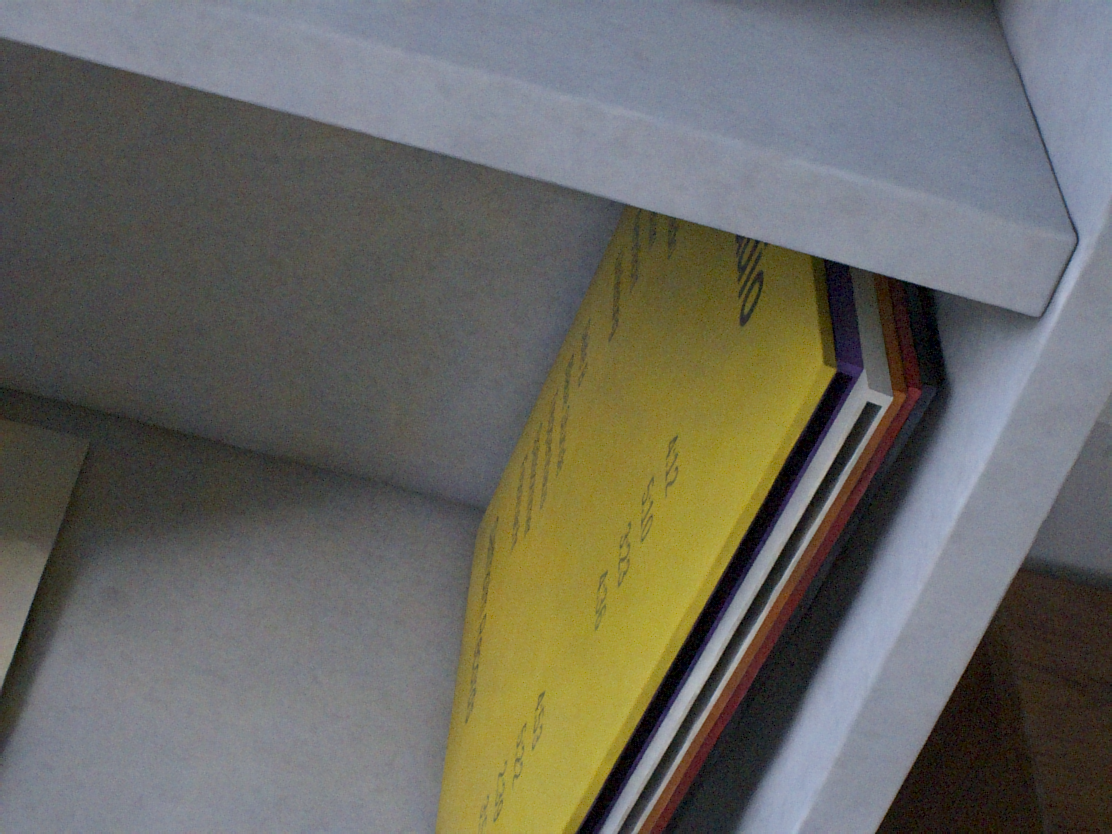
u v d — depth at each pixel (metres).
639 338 0.646
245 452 0.859
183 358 0.837
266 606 0.783
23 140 0.780
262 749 0.719
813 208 0.381
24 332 0.833
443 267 0.804
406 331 0.823
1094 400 0.399
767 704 0.532
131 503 0.810
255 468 0.852
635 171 0.379
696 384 0.544
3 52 0.758
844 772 0.462
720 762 0.568
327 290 0.814
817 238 0.385
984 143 0.408
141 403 0.852
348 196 0.788
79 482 0.812
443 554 0.840
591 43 0.393
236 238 0.801
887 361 0.441
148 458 0.837
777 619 0.475
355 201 0.789
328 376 0.838
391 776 0.726
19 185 0.792
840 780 0.464
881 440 0.443
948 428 0.437
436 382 0.837
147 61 0.370
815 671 0.493
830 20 0.442
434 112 0.374
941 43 0.450
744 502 0.456
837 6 0.450
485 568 0.800
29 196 0.795
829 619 0.493
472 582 0.821
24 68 0.762
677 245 0.636
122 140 0.778
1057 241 0.382
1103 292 0.384
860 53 0.430
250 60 0.369
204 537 0.806
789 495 0.457
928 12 0.465
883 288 0.469
